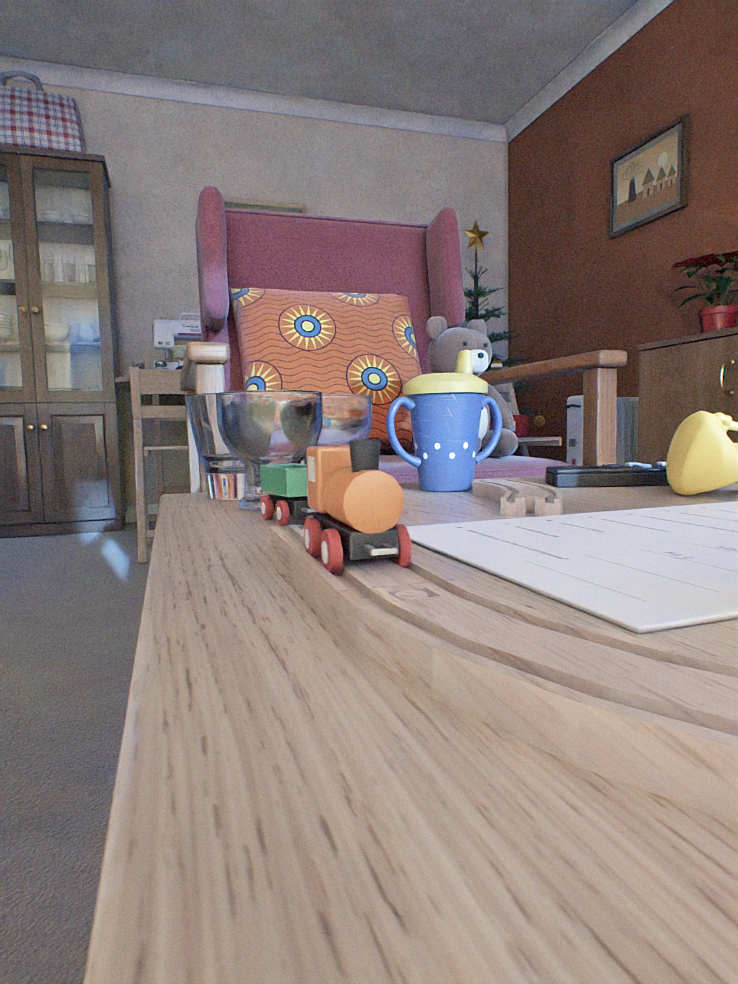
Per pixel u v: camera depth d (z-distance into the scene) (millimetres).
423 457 613
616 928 79
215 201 1401
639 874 88
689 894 84
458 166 4075
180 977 73
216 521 444
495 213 4179
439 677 145
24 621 1745
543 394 3914
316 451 253
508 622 163
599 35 3154
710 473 507
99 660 1432
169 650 183
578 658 137
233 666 169
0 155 2994
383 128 3909
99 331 3188
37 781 936
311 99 3696
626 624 192
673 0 2790
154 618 215
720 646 177
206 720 138
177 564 302
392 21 3013
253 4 2873
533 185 3907
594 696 124
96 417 3220
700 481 514
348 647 182
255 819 102
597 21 3045
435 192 4043
